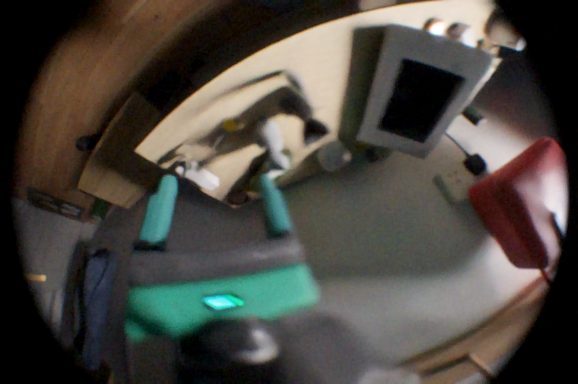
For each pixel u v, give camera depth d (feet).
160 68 1.974
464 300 0.583
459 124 1.061
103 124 2.202
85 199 3.505
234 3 1.539
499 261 0.556
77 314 1.475
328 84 0.690
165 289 0.194
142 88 2.099
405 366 0.529
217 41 1.979
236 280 0.248
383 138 0.865
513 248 0.422
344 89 0.729
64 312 2.237
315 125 0.517
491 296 0.500
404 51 0.441
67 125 1.722
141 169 2.161
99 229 4.180
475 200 0.648
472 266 0.644
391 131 0.808
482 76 0.329
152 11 1.204
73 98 1.470
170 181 0.393
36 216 2.408
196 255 0.254
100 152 1.562
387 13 0.402
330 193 1.305
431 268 0.772
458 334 0.506
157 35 1.521
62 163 2.205
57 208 3.078
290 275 0.283
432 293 0.701
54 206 2.942
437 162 1.037
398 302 0.769
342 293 0.935
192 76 1.291
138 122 1.536
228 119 0.710
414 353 0.572
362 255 1.001
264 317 0.222
